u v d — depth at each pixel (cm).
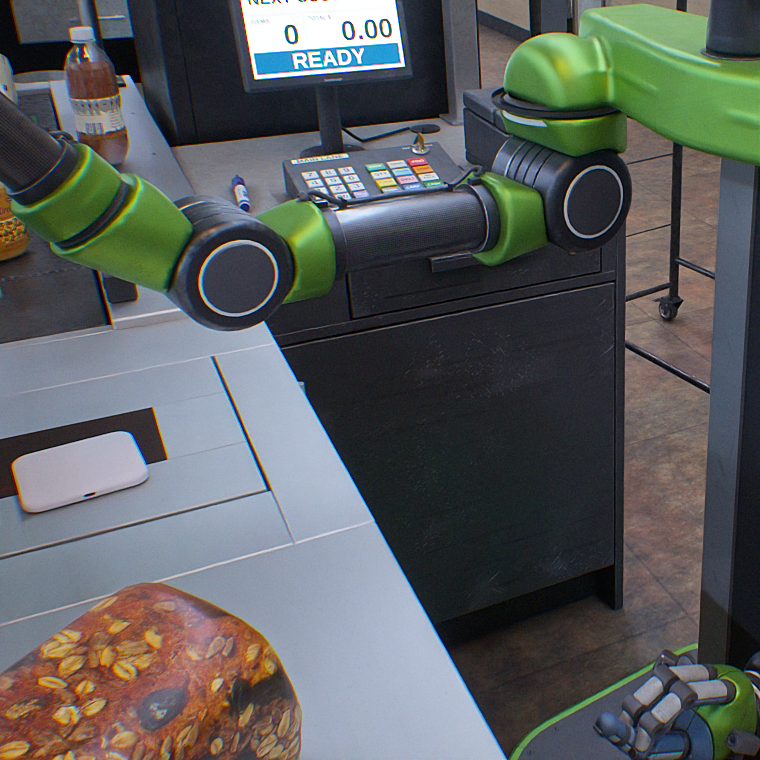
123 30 375.4
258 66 169.3
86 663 58.3
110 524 89.9
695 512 241.5
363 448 169.3
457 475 180.2
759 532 129.8
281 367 116.0
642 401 286.8
